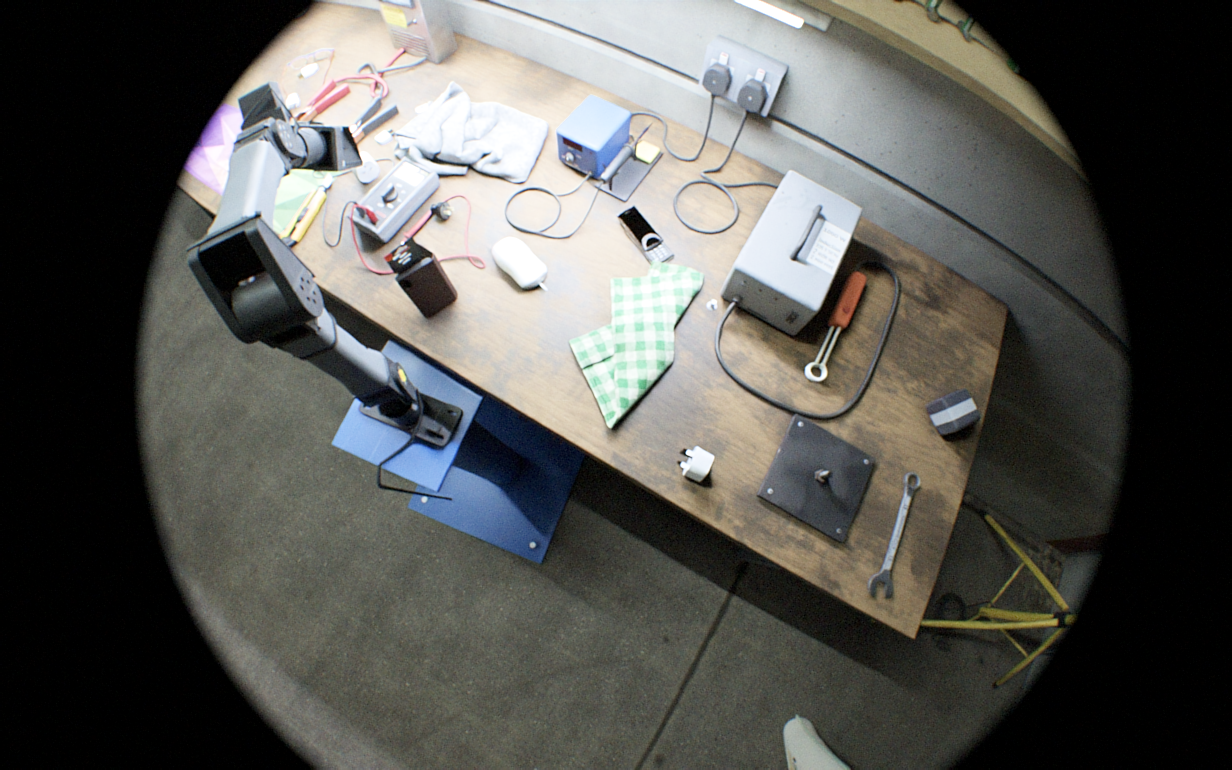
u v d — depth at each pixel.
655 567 1.495
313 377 1.609
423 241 0.804
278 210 0.807
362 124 0.881
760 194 0.896
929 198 0.789
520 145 0.880
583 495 1.552
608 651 1.401
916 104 0.655
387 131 0.886
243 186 0.408
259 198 0.412
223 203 0.396
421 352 0.752
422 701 1.303
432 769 1.235
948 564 1.560
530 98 0.939
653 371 0.734
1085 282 0.708
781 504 0.691
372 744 1.240
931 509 0.715
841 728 1.360
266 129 0.456
